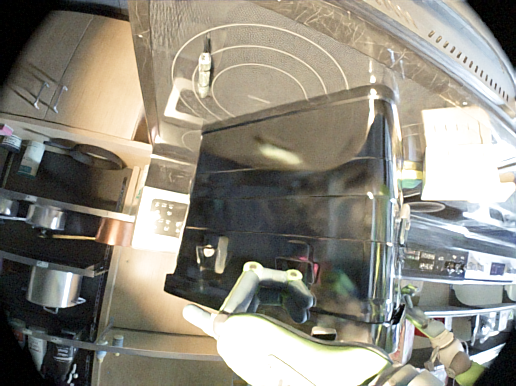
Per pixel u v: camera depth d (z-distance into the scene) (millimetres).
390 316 276
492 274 1295
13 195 905
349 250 295
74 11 1125
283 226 354
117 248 1240
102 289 1241
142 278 1293
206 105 449
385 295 272
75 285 1033
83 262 1234
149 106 472
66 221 1240
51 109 972
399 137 418
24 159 1101
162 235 680
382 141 315
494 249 1358
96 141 1050
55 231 1212
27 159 1105
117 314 1217
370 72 316
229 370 1344
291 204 357
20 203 1169
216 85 390
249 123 447
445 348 565
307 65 323
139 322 1245
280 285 210
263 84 373
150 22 280
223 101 431
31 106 942
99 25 1104
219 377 1319
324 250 311
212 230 424
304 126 380
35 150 1132
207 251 398
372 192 299
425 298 2052
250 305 200
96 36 1090
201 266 407
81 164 1315
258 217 382
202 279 406
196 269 420
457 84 303
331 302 289
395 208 336
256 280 206
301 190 351
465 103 329
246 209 400
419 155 513
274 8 246
